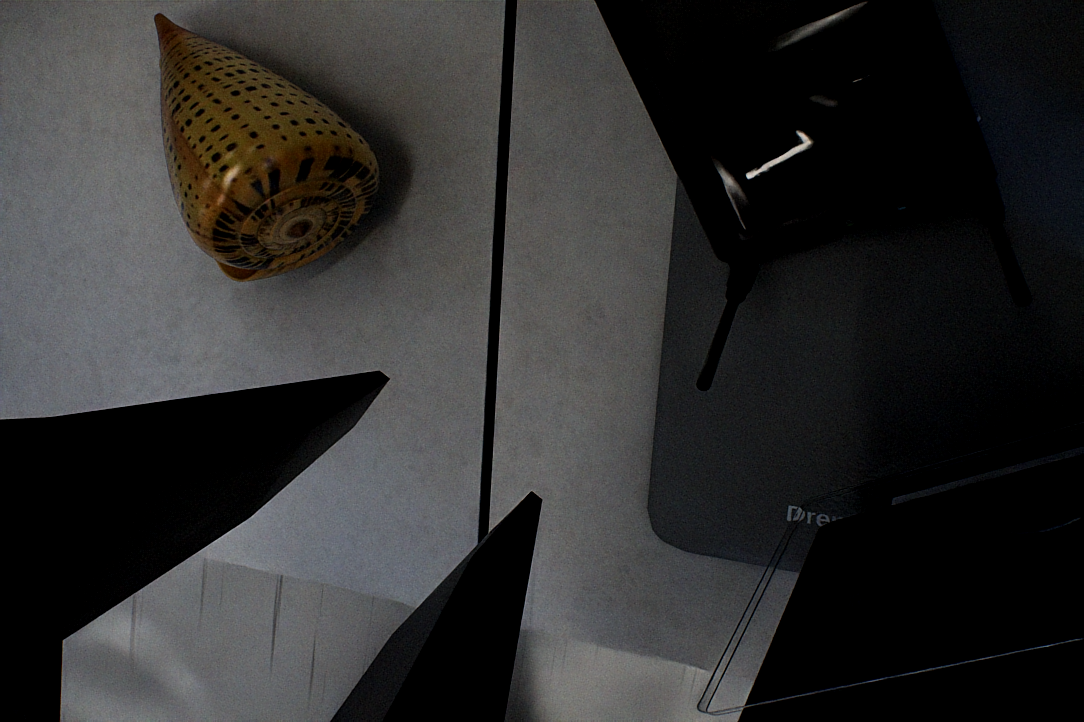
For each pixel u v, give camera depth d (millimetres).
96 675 493
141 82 338
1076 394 252
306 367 336
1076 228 246
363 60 308
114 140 347
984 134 249
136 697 486
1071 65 240
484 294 308
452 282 311
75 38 345
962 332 259
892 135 234
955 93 228
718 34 233
